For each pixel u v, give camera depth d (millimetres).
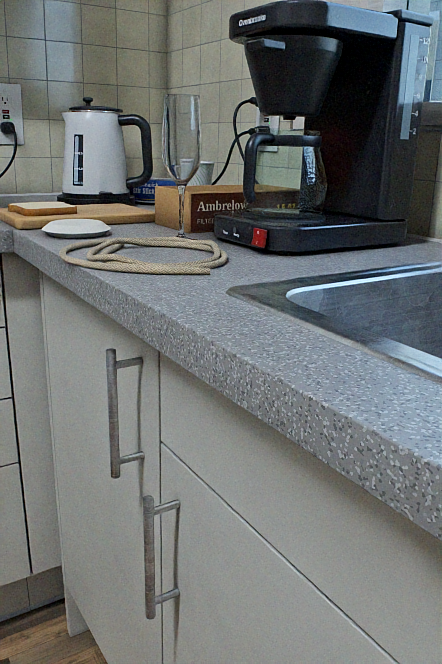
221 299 580
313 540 450
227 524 566
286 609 497
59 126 1562
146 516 632
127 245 859
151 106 1687
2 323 1057
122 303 606
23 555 1214
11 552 1197
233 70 1404
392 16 787
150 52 1640
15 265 1040
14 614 1316
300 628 483
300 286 632
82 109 1242
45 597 1352
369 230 869
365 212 902
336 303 657
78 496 1020
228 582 582
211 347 461
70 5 1489
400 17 790
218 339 463
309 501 447
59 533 1194
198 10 1494
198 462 599
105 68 1584
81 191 1278
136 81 1642
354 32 763
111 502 865
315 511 442
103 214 1061
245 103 1383
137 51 1619
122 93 1630
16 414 1120
